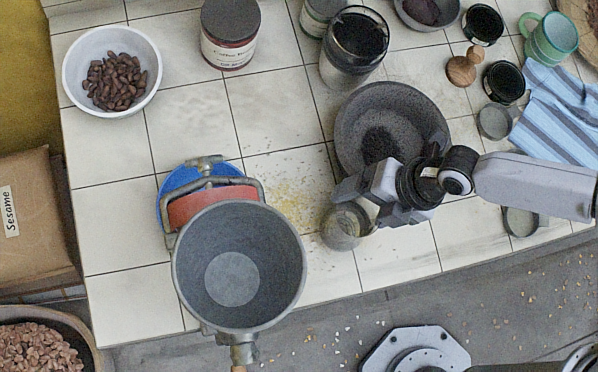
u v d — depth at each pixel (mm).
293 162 1102
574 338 1845
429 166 778
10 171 1578
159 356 1833
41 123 1676
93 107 1101
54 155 1928
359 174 871
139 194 1083
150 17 1178
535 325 1860
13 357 1394
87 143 1107
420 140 1047
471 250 1062
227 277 801
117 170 1094
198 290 776
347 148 987
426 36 1178
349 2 1195
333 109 1131
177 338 1849
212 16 1046
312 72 1151
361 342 1845
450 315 1869
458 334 1856
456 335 1855
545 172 647
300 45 1166
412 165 805
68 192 1789
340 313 1874
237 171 1033
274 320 661
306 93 1139
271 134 1116
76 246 1710
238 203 704
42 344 1407
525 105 1142
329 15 1084
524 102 1144
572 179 622
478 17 1160
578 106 1129
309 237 1066
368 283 1045
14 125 1650
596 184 609
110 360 1654
